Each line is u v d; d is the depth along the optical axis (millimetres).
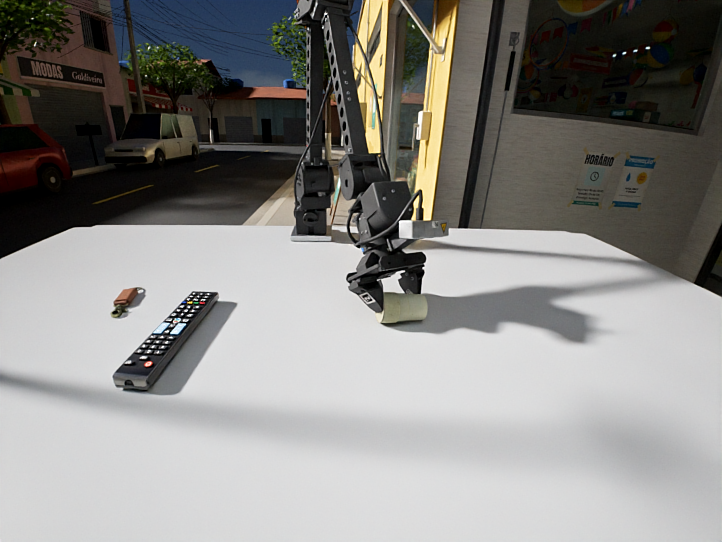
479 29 1284
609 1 1998
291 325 480
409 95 3673
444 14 1393
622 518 233
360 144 532
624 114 5505
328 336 458
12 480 236
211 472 265
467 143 1485
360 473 272
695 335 482
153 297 538
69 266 640
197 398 340
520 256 798
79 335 428
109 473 254
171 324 428
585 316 532
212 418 317
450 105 1410
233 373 380
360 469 275
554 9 3699
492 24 1281
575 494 254
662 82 5128
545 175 1621
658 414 333
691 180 1674
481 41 1304
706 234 1716
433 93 1583
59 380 347
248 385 363
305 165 756
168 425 305
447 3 1350
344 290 592
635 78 4406
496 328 492
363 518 237
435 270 694
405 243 470
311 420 322
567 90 6890
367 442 301
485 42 1306
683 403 347
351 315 513
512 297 590
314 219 818
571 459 285
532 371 401
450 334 473
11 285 550
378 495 254
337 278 638
